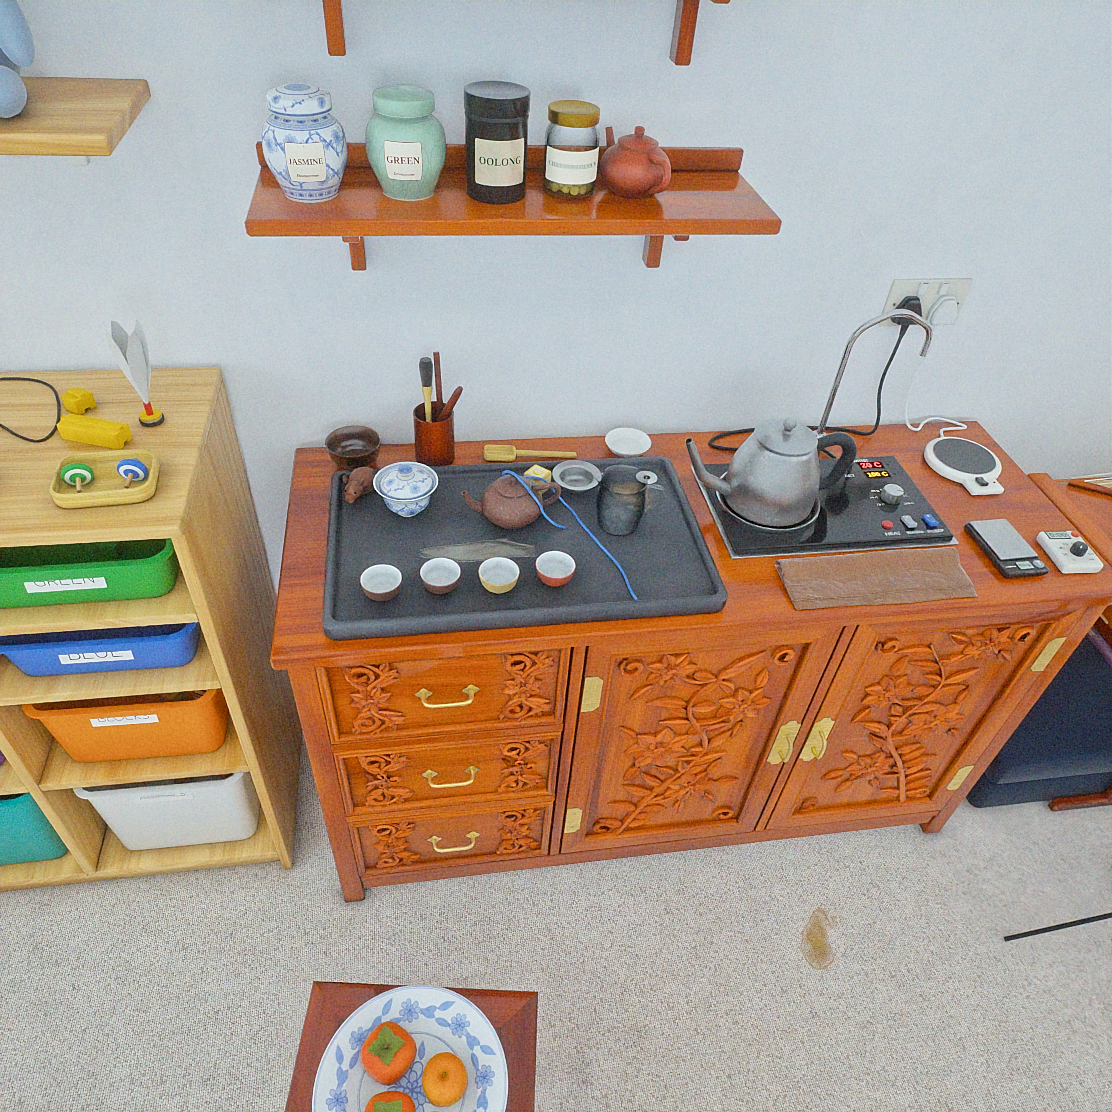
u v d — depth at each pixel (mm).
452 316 1345
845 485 1429
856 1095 1438
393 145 1019
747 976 1572
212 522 1210
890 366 1542
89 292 1233
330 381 1391
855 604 1234
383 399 1430
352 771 1340
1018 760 1758
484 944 1588
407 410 1452
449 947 1580
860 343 1498
